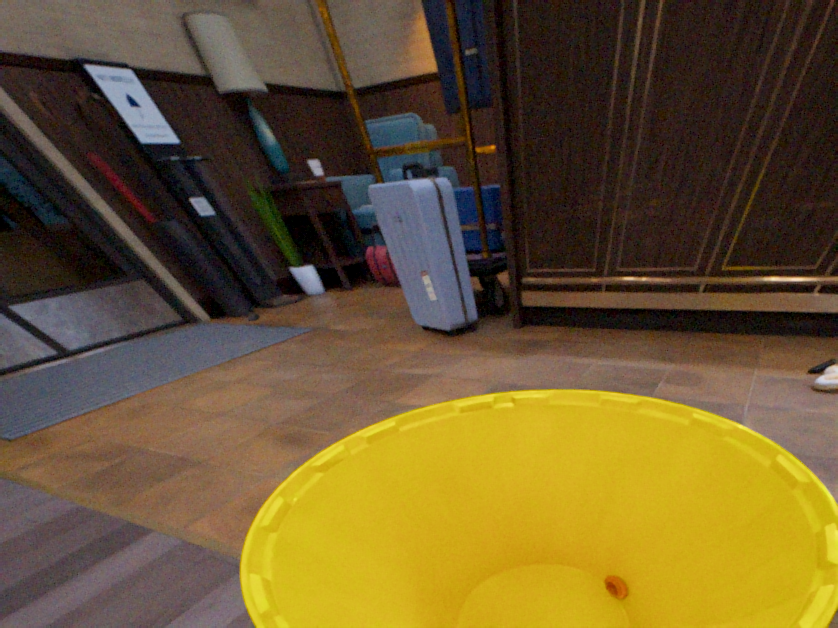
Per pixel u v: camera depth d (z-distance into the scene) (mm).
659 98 878
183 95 1660
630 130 942
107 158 1553
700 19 765
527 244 1266
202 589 624
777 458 197
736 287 1177
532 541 520
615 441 300
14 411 1275
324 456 231
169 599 614
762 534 216
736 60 795
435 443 296
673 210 1057
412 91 2070
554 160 1044
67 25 1353
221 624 569
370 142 1252
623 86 880
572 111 945
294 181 2064
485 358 1333
